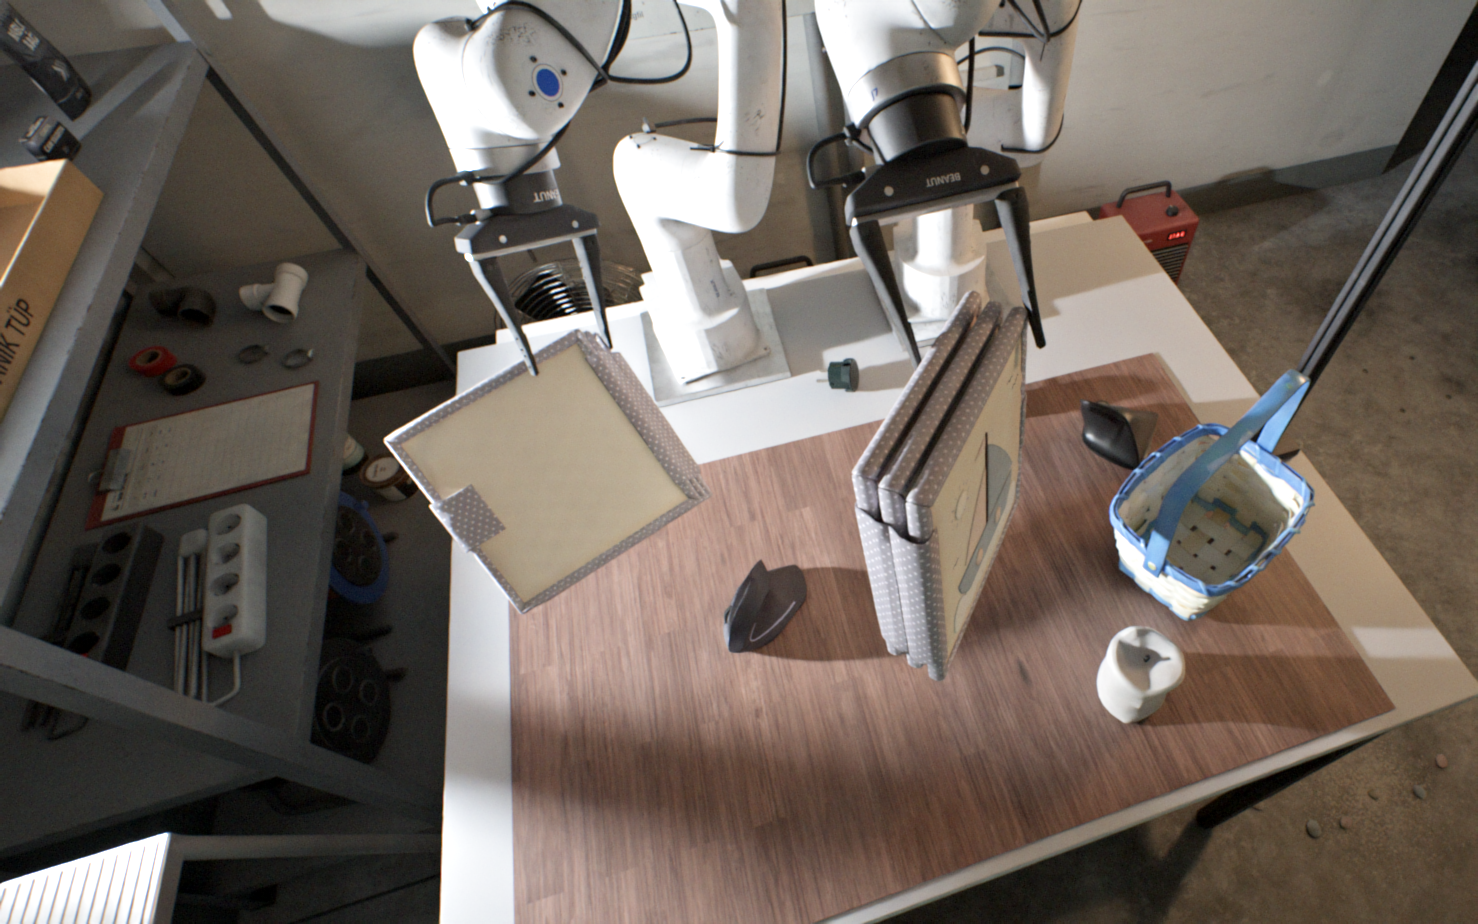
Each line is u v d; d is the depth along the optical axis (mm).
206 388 1324
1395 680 756
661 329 921
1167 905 1348
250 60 1360
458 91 542
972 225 1020
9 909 642
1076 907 1345
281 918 1323
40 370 804
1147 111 2085
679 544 835
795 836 667
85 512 1177
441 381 2038
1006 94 813
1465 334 2179
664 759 704
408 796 1182
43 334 834
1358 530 856
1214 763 707
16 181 935
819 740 715
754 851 660
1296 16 1998
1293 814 1437
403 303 1666
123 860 664
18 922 637
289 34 1349
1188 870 1380
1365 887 1368
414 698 1424
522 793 686
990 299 1049
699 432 927
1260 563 691
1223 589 678
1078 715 731
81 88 1092
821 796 687
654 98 1637
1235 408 957
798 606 784
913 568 428
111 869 660
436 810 1245
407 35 1406
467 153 573
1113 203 2067
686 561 823
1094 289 1082
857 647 768
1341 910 1346
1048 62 685
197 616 1062
